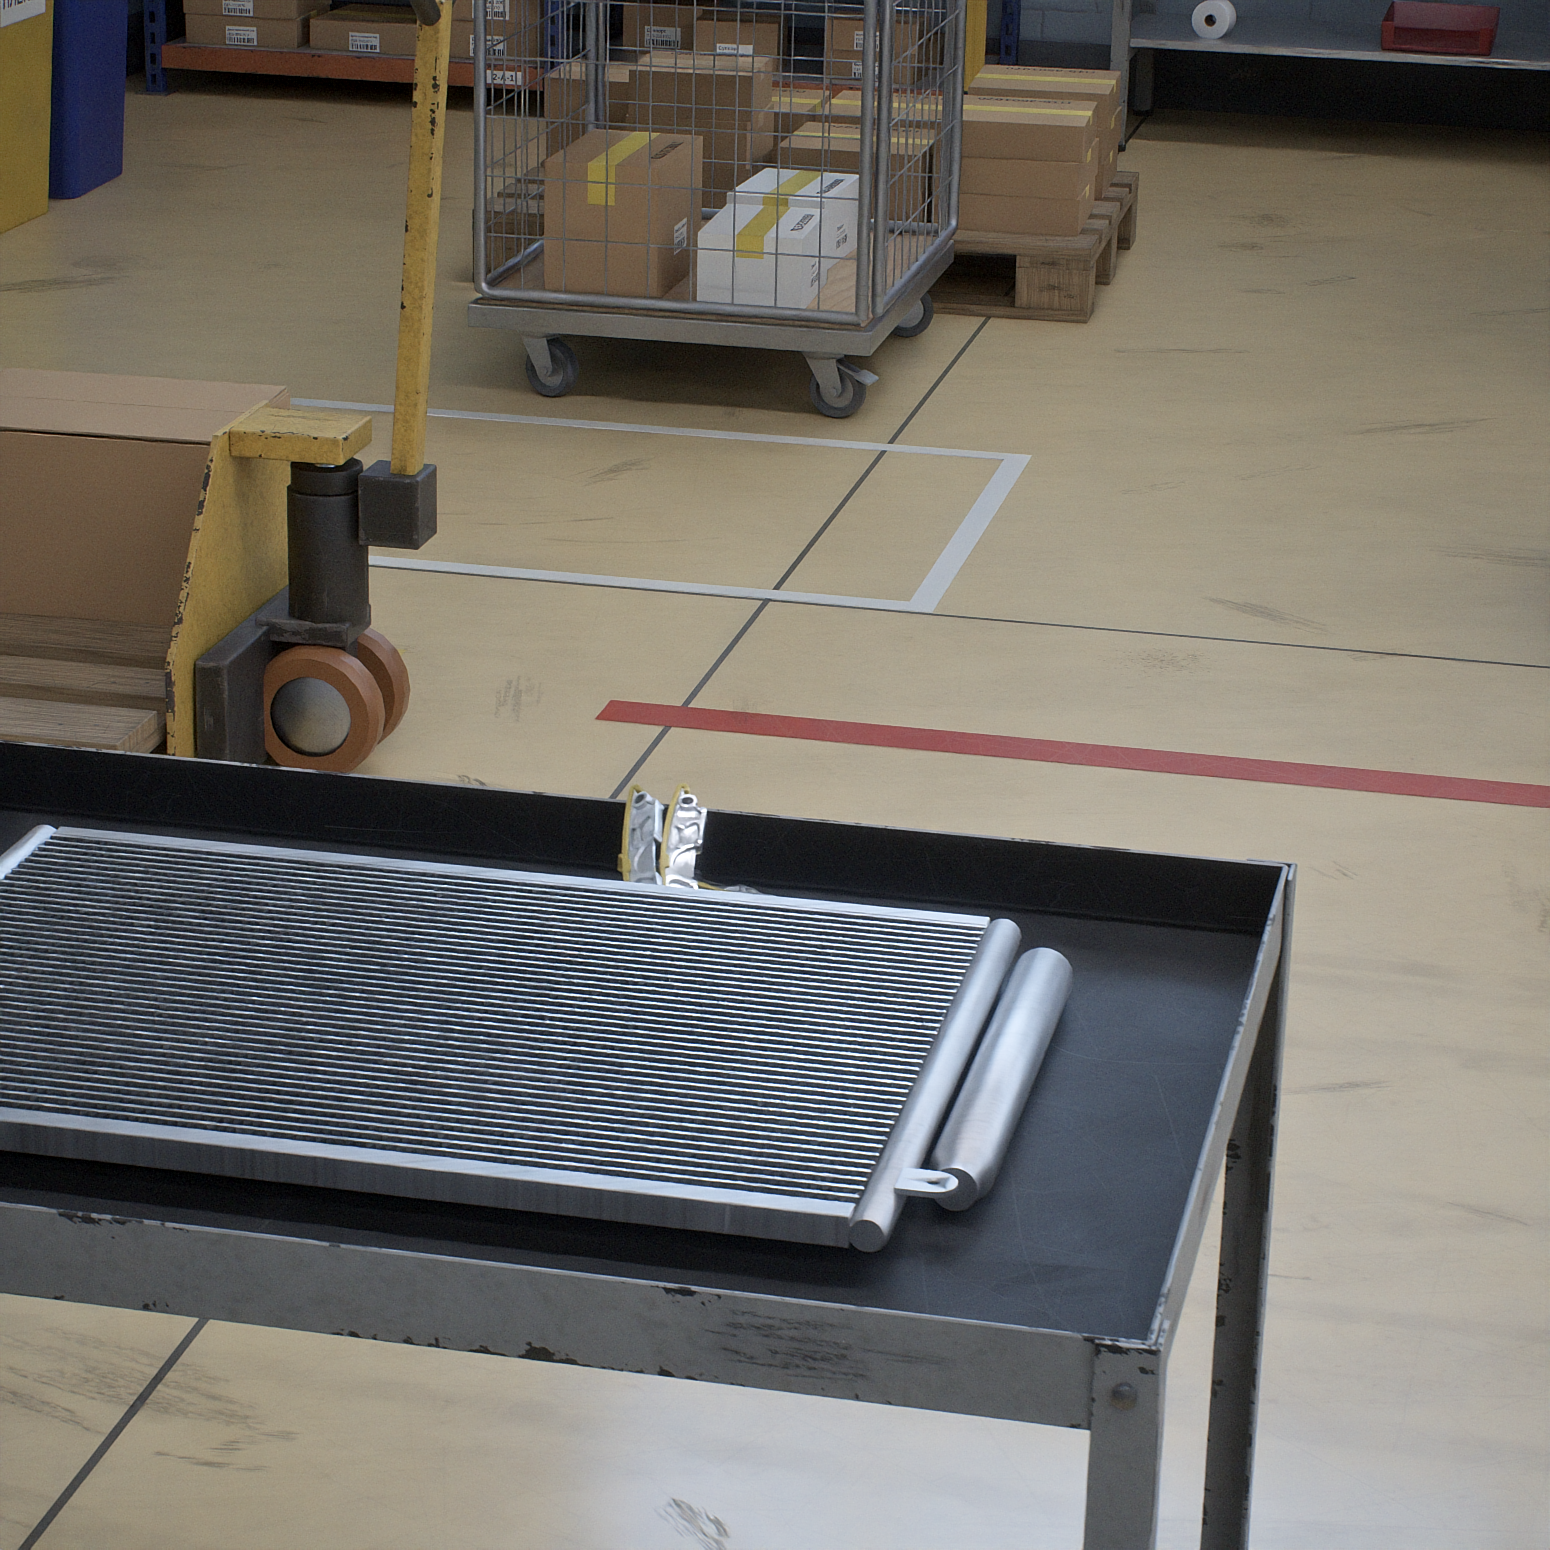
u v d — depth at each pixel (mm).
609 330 6679
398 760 5009
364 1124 1832
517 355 7104
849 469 6408
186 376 6898
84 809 2302
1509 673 5459
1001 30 9648
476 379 6926
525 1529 3224
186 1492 3268
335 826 2270
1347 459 6541
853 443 6561
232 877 2129
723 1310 1658
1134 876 2174
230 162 8778
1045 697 5311
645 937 2061
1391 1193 3866
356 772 4962
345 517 4846
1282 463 6507
